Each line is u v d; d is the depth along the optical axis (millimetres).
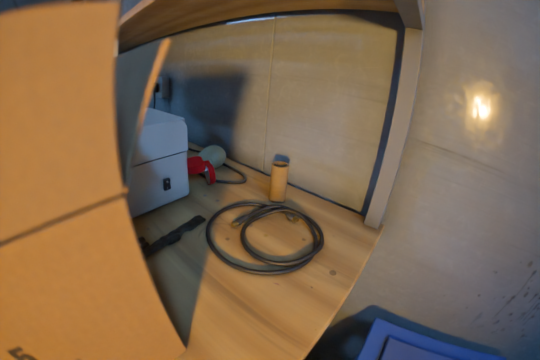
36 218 57
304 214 431
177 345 160
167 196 399
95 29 51
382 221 438
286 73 485
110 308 99
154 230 340
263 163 606
